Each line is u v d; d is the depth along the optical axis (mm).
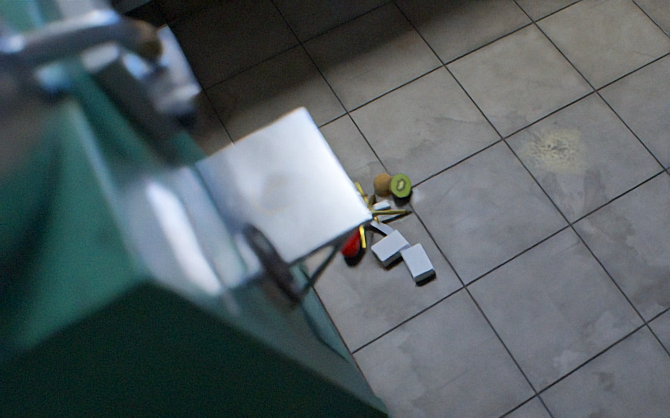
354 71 1271
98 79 408
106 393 373
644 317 1073
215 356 422
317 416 731
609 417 1011
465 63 1278
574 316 1074
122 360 351
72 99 342
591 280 1098
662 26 1319
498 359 1046
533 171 1180
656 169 1183
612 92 1251
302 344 600
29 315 292
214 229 511
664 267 1108
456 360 1045
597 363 1044
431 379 1033
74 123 334
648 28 1316
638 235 1131
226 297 418
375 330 1064
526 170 1181
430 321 1070
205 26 1321
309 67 1275
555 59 1282
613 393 1025
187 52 1294
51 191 317
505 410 1015
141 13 1338
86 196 316
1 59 291
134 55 358
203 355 409
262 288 568
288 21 1324
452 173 1178
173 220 398
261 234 504
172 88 369
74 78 362
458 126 1218
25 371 302
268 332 484
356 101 1242
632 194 1162
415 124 1220
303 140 599
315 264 1109
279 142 598
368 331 1064
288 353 512
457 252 1117
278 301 610
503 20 1322
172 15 1334
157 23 1326
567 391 1026
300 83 1260
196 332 376
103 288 297
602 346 1054
